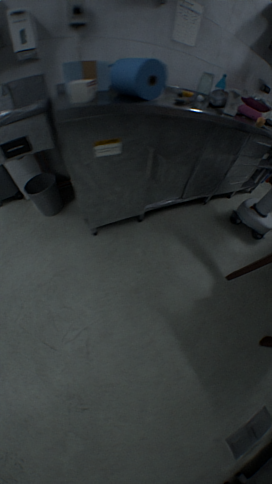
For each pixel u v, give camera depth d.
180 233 1.209
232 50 0.543
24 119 0.453
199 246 1.169
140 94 0.411
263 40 0.423
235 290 1.009
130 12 0.292
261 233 1.148
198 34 0.444
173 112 0.464
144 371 0.692
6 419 0.361
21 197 1.187
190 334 0.829
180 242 1.165
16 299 0.780
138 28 0.386
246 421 0.495
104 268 0.987
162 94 0.632
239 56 0.586
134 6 0.264
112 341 0.764
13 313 0.731
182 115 0.486
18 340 0.656
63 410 0.495
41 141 0.591
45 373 0.595
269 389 0.609
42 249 0.988
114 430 0.473
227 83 0.828
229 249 1.194
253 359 0.742
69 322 0.781
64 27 0.282
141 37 0.440
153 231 1.185
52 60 0.415
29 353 0.633
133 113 0.424
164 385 0.654
